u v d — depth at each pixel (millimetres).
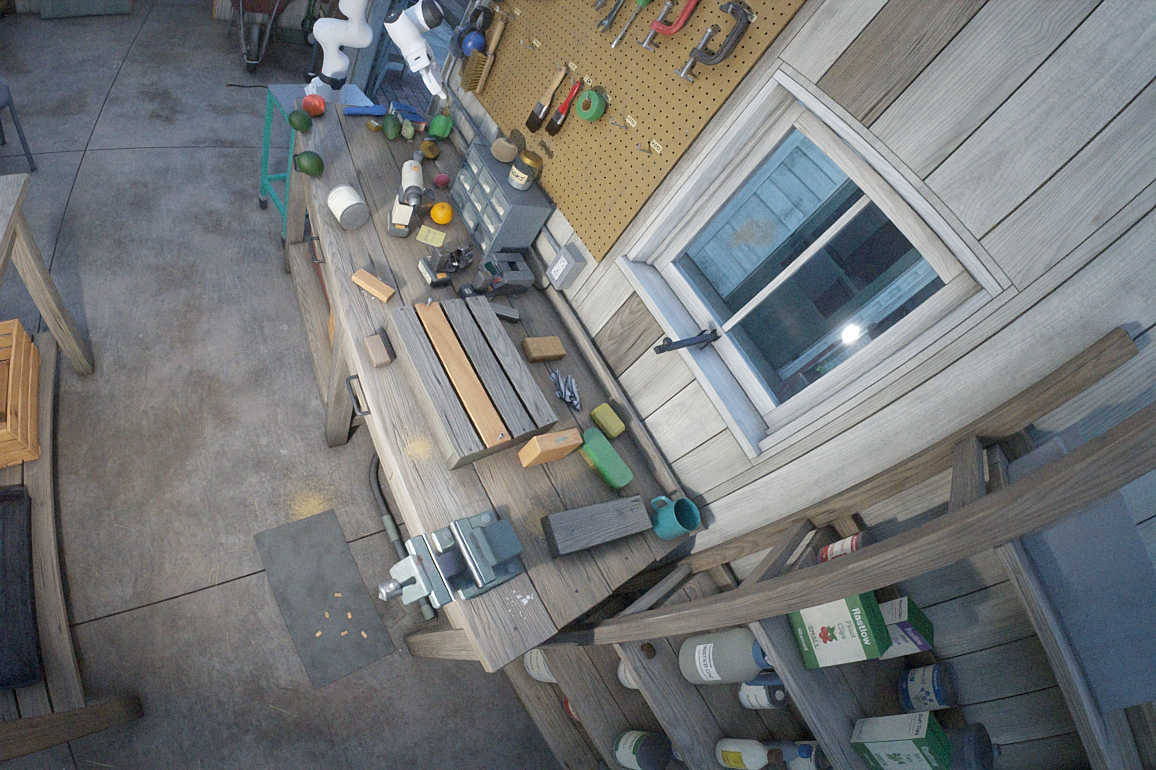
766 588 536
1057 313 460
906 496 678
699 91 836
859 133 645
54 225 1245
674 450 1088
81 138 1511
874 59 588
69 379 1057
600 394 1182
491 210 1253
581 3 1018
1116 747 222
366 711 1061
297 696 986
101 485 979
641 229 1053
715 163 888
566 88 1122
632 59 942
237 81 2455
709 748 715
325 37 1348
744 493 950
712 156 875
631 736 927
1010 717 497
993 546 314
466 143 1596
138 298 1367
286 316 1733
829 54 643
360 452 1585
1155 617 207
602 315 1203
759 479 918
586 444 997
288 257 1765
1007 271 511
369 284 976
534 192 1229
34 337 890
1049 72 390
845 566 442
